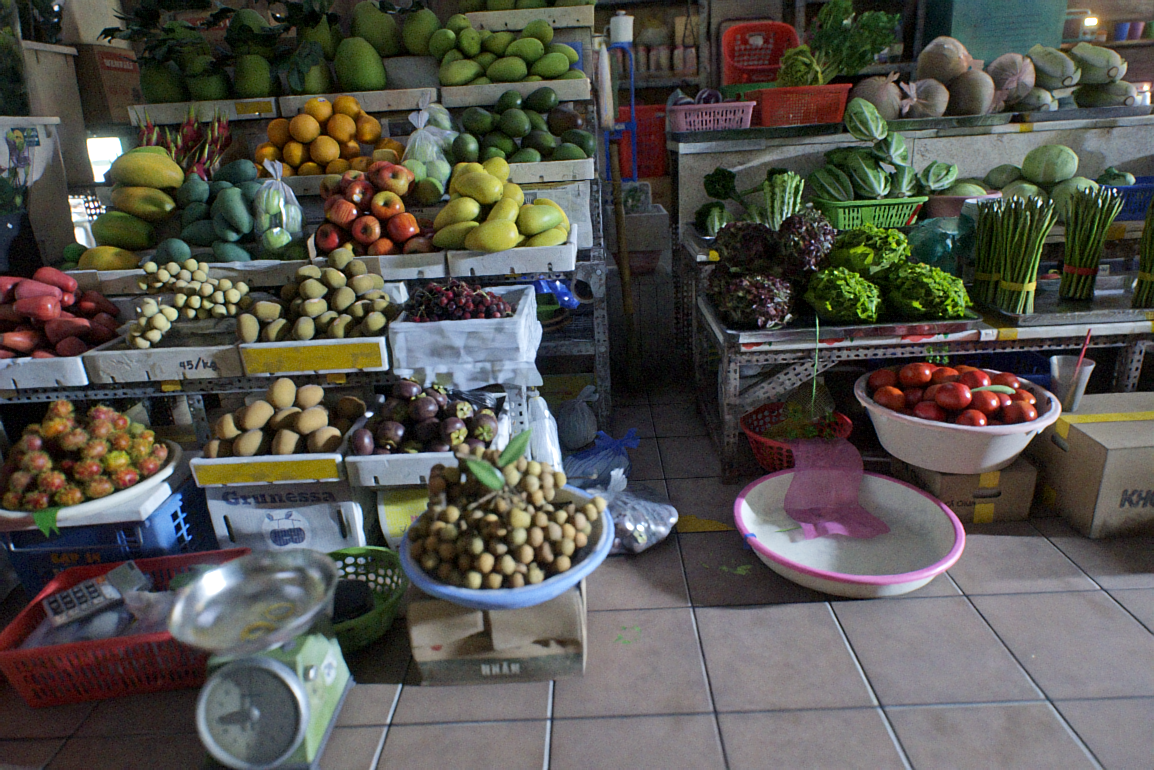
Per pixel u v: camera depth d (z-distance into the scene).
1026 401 1.780
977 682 1.320
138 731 1.320
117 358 1.737
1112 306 2.039
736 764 1.182
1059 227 2.356
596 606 1.589
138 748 1.283
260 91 2.503
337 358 1.722
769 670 1.378
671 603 1.585
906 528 1.809
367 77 2.482
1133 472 1.663
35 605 1.458
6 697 1.423
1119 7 4.145
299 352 1.717
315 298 1.776
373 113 2.539
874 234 1.937
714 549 1.772
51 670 1.352
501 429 1.719
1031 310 2.006
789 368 1.959
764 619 1.518
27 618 1.430
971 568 1.643
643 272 3.097
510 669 1.371
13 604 1.717
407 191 2.098
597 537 1.389
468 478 1.358
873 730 1.232
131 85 3.012
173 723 1.334
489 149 2.269
